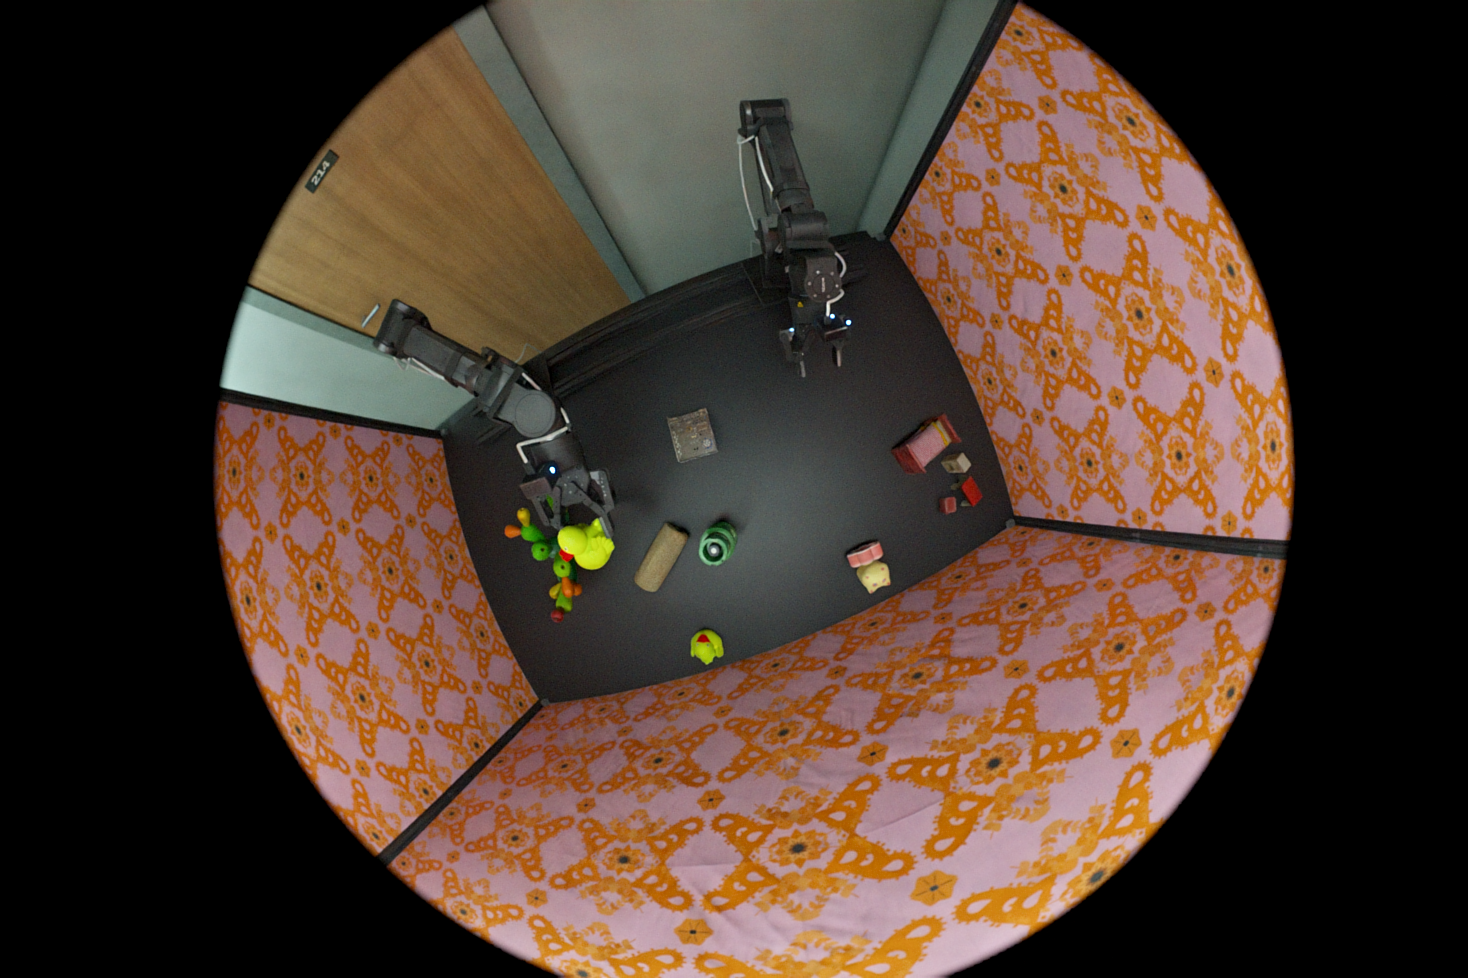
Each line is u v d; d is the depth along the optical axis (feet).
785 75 1.542
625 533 2.366
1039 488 1.974
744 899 0.418
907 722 1.090
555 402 1.213
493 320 3.286
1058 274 1.113
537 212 2.195
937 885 0.273
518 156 1.446
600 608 2.344
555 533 2.364
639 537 2.365
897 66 1.337
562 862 0.533
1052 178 0.740
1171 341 0.555
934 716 1.042
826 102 1.950
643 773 1.244
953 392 2.409
